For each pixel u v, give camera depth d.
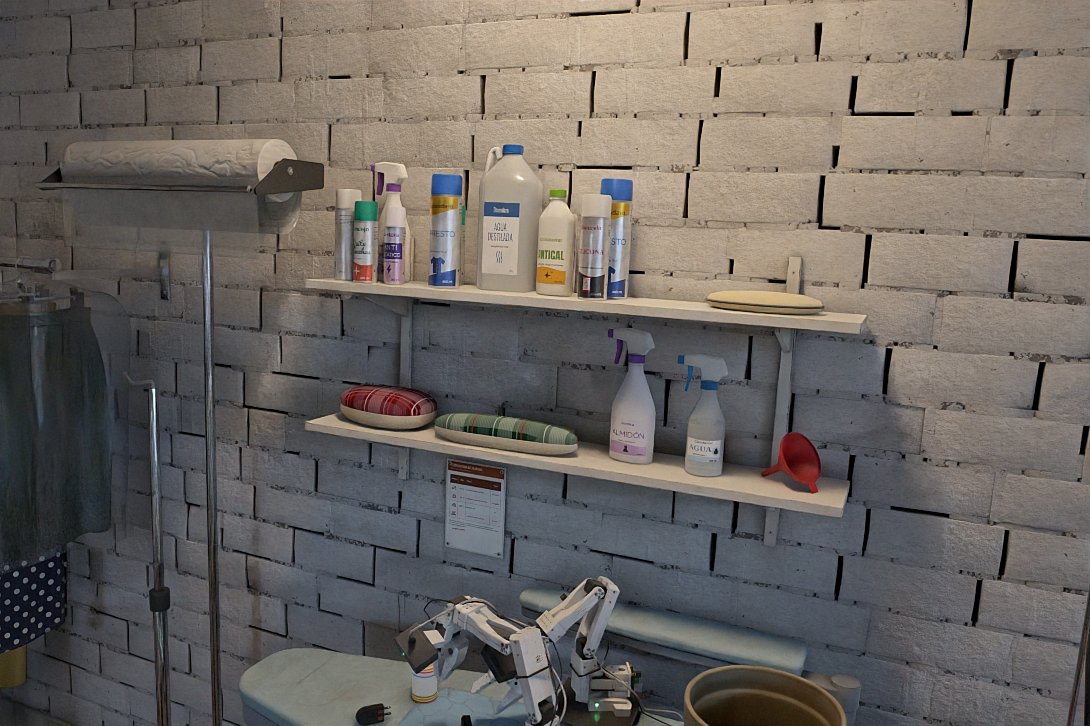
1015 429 1.502
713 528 1.751
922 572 1.595
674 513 1.783
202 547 2.355
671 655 1.624
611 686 1.604
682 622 1.683
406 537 2.068
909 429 1.578
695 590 1.784
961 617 1.576
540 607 1.745
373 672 1.757
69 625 2.640
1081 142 1.408
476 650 2.026
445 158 1.900
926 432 1.564
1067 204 1.428
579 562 1.888
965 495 1.550
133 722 2.592
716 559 1.757
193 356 2.281
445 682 1.731
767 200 1.628
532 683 1.354
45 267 1.962
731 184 1.652
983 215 1.483
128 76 2.261
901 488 1.594
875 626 1.642
